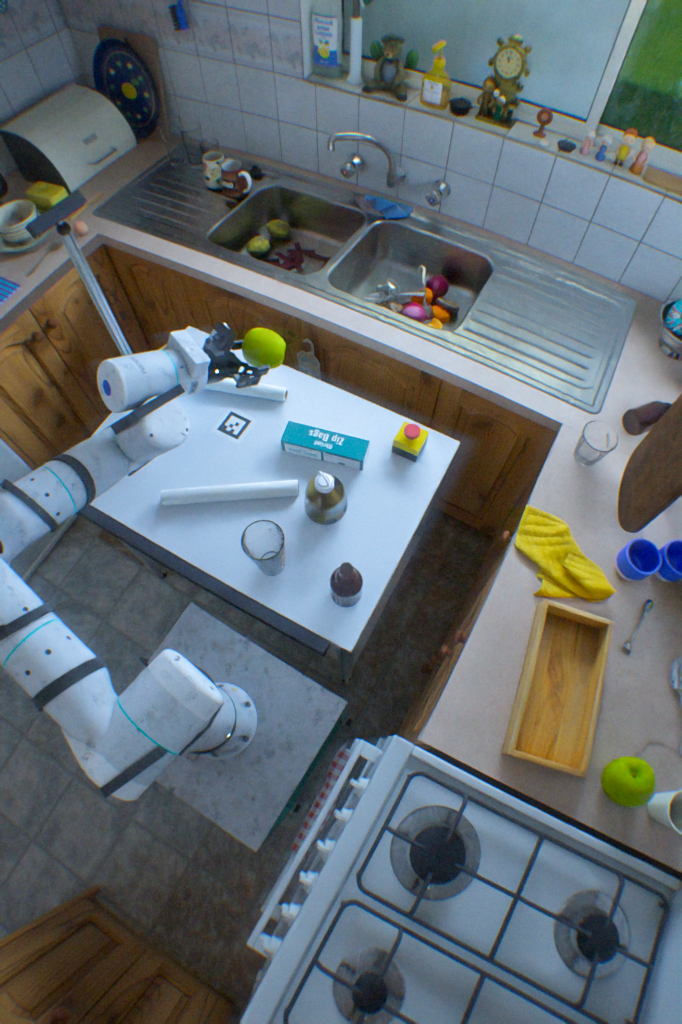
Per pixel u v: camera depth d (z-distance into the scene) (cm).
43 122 154.9
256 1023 69.7
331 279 148.2
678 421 93.2
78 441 193.9
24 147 153.1
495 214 150.5
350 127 148.5
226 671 108.8
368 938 76.4
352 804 96.3
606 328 139.8
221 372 102.8
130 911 145.9
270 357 111.0
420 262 164.9
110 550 200.2
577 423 124.3
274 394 133.3
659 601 104.8
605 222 134.9
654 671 98.3
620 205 128.8
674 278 137.0
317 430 126.4
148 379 88.5
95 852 153.1
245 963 141.0
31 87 161.9
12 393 154.9
